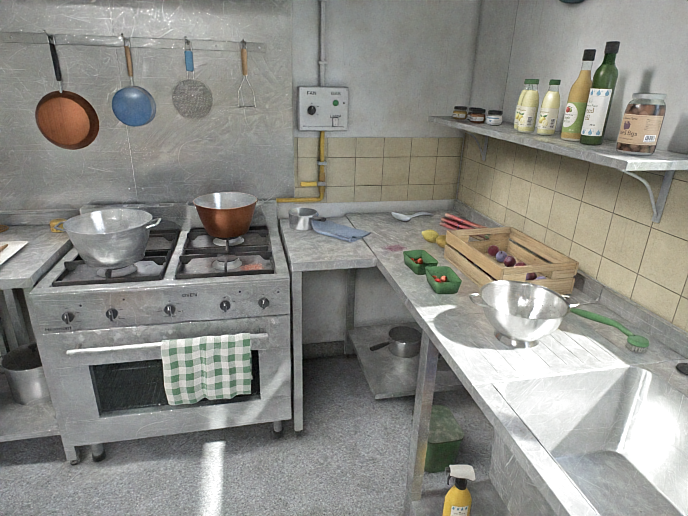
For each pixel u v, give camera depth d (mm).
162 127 2096
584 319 1419
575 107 1367
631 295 1413
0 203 2070
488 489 1687
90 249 1606
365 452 2058
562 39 1658
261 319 1789
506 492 1088
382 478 1927
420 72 2254
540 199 1826
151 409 1857
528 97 1549
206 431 2151
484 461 2028
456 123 1930
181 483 1876
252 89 2080
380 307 2711
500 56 2056
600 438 1256
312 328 2665
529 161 1883
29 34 1858
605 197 1495
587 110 1315
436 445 1880
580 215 1611
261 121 2178
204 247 1969
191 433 2137
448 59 2259
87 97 1989
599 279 1540
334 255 1867
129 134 2078
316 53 2121
